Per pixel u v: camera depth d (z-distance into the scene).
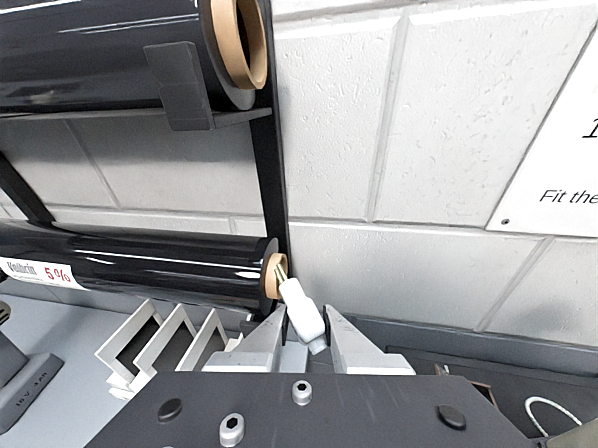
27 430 0.355
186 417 0.056
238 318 0.463
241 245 0.225
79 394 0.395
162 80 0.100
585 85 0.164
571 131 0.181
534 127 0.188
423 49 0.174
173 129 0.112
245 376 0.071
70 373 0.428
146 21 0.103
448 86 0.183
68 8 0.108
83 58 0.119
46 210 0.376
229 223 0.317
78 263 0.243
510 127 0.191
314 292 0.367
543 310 0.295
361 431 0.052
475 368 0.332
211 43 0.108
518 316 0.310
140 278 0.228
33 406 0.383
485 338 0.348
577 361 0.337
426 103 0.193
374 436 0.051
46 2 0.110
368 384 0.067
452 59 0.174
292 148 0.238
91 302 0.558
